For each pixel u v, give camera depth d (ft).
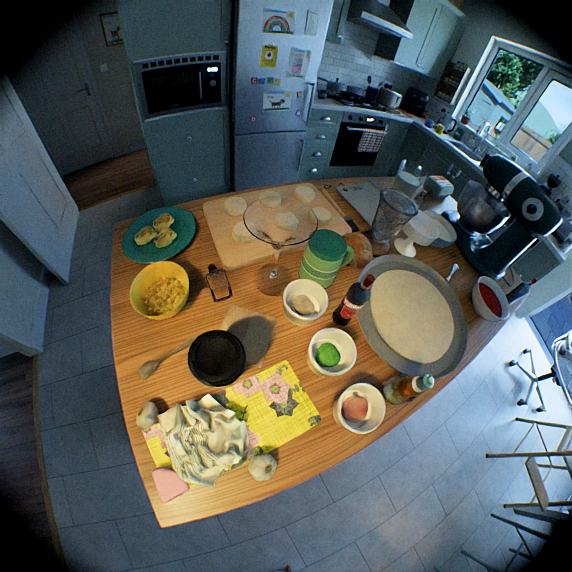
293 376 1.346
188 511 0.843
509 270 2.324
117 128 6.673
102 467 2.660
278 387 1.300
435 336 1.582
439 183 2.656
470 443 3.700
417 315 1.659
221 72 3.366
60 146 5.740
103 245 5.126
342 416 1.229
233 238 1.762
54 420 2.803
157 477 0.869
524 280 4.435
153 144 3.996
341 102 5.102
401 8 3.282
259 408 1.220
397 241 2.090
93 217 5.617
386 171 7.874
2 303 2.520
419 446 3.671
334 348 1.404
